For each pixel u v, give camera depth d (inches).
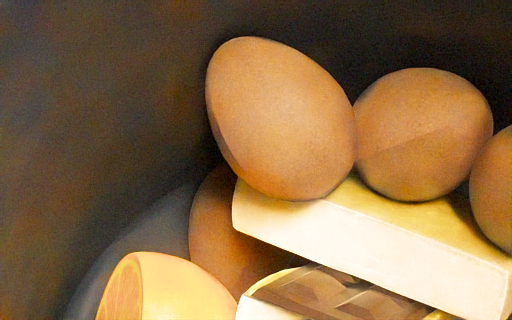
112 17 21.00
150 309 24.33
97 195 26.00
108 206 26.95
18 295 23.72
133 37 22.03
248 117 22.59
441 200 24.71
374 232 23.32
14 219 22.21
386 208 23.82
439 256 22.66
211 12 22.66
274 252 26.96
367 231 23.40
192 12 22.39
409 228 23.06
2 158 20.52
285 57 22.93
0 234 21.62
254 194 24.69
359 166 23.83
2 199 21.20
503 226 21.67
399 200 24.05
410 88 23.04
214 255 26.93
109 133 24.33
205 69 24.51
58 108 21.77
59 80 21.12
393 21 23.46
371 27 23.80
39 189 22.93
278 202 24.40
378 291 23.56
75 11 19.98
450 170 22.96
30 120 20.98
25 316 24.60
